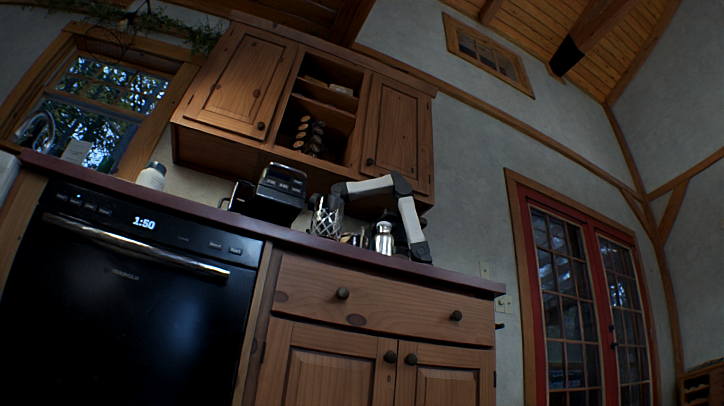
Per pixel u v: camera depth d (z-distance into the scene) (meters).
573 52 3.631
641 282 2.762
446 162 2.241
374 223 1.490
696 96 2.980
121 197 0.760
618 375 2.066
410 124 1.751
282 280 0.841
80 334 0.581
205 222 0.828
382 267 0.965
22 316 0.525
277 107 1.477
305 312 0.828
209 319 0.723
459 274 1.048
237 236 0.834
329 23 2.151
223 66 1.434
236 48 1.521
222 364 0.691
